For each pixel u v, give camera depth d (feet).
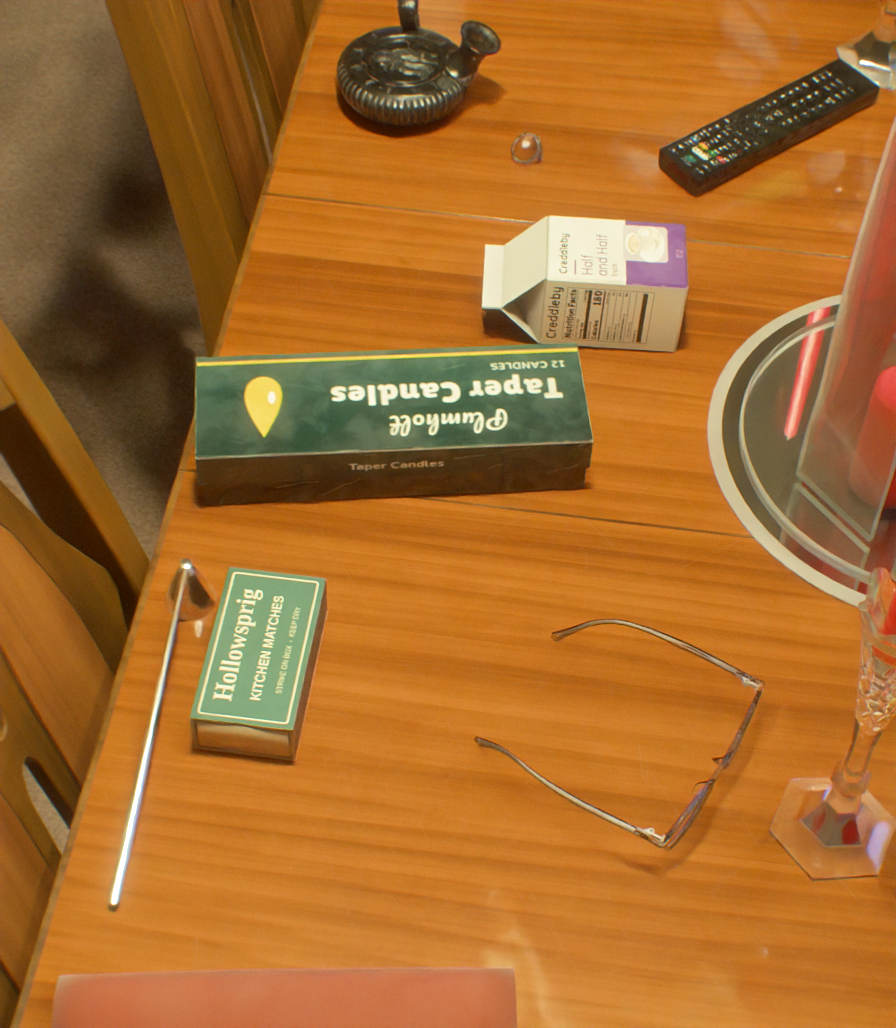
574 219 4.668
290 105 5.283
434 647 4.125
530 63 5.431
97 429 7.719
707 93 5.367
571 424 4.308
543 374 4.406
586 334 4.674
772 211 5.057
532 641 4.142
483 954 3.668
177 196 5.218
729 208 5.060
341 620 4.164
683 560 4.297
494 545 4.309
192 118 5.031
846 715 4.043
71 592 4.060
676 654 4.131
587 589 4.237
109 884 3.740
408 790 3.895
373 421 4.296
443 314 4.778
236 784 3.893
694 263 4.923
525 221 5.008
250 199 5.645
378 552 4.287
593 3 5.621
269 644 3.973
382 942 3.678
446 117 5.267
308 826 3.835
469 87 5.354
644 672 4.099
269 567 4.251
